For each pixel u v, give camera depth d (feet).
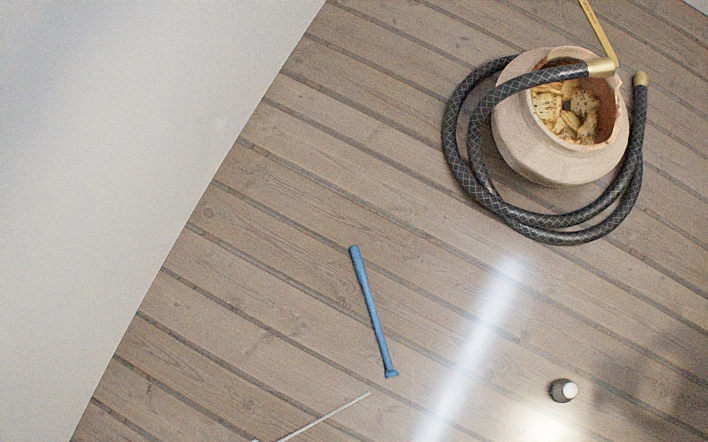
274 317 2.740
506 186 2.904
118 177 1.990
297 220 2.838
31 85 1.326
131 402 2.633
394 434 2.642
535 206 2.887
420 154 2.925
